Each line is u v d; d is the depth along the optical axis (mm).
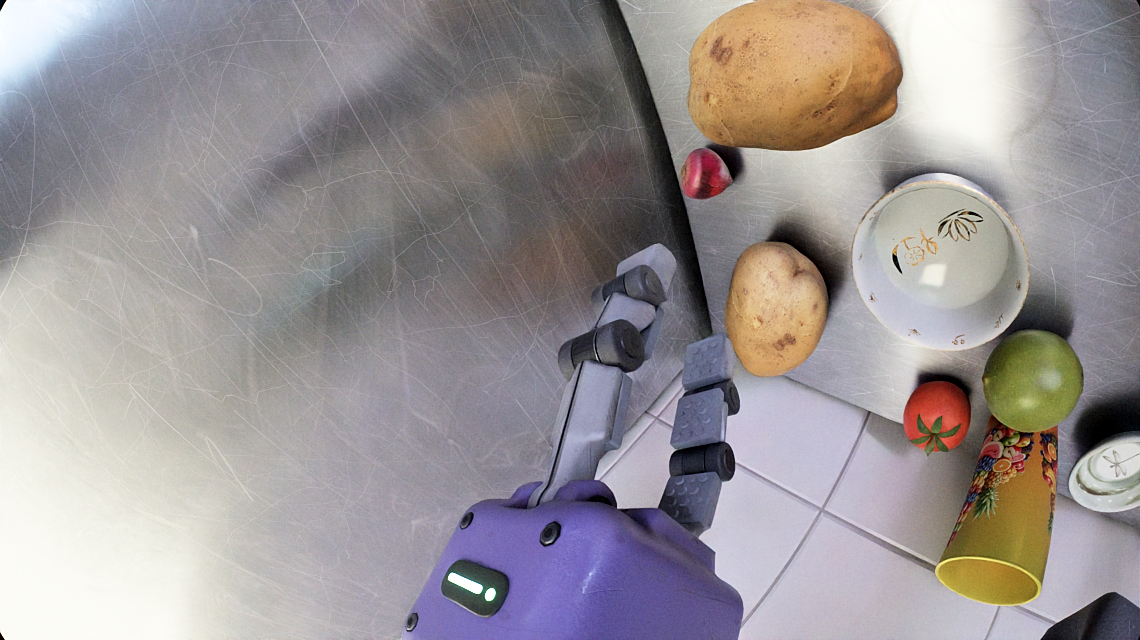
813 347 229
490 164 203
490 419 256
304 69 123
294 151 135
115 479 92
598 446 73
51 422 60
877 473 243
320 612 198
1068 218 67
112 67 53
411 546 241
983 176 104
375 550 221
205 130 102
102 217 75
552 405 290
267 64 110
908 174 142
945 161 119
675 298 352
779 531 253
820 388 307
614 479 359
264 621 165
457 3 155
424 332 208
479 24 167
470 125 188
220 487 142
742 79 125
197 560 130
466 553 58
